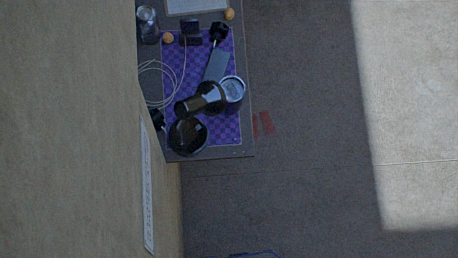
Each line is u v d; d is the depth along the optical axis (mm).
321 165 3077
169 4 2222
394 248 2971
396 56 3259
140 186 1269
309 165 3075
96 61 847
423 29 3308
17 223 465
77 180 675
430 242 2985
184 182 3031
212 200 3009
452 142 3132
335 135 3125
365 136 3128
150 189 1437
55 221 573
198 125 2060
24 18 521
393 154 3105
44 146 551
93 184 764
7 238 442
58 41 634
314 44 3266
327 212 3010
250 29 3280
